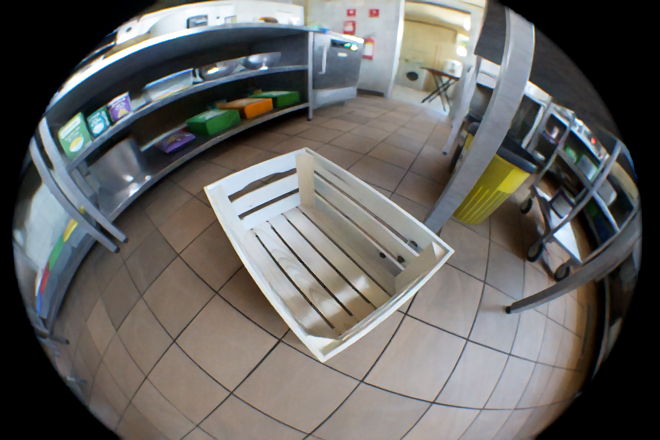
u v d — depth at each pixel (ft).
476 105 5.111
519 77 0.277
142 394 0.716
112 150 1.385
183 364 1.180
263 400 1.085
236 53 2.869
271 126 4.240
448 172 3.189
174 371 1.098
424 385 1.168
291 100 3.682
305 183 2.071
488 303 1.652
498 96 0.447
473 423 0.661
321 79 3.578
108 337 1.049
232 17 1.059
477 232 2.308
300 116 4.727
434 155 3.581
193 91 1.695
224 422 0.822
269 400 1.092
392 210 1.343
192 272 1.841
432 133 4.489
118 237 1.814
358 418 0.987
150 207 2.472
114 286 1.542
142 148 2.806
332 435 0.849
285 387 1.198
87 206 1.143
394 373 1.287
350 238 2.118
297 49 2.733
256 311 1.646
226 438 0.661
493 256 2.050
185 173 3.024
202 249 2.033
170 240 2.086
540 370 0.817
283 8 2.031
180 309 1.559
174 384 0.991
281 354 1.405
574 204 1.357
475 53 1.274
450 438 0.589
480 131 0.665
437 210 1.227
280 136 3.811
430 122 5.241
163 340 1.298
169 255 1.950
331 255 1.983
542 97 2.384
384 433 0.832
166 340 1.307
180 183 2.833
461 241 2.196
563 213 1.637
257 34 1.844
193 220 2.302
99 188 2.043
